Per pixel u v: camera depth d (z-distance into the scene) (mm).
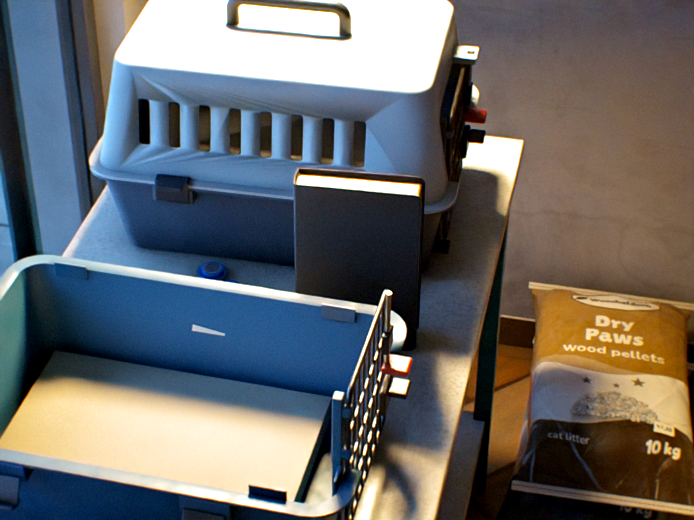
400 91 1816
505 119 2676
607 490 2399
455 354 1860
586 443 2419
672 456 2401
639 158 2662
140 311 1780
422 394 1800
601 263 2812
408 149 1845
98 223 2081
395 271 1791
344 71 1848
